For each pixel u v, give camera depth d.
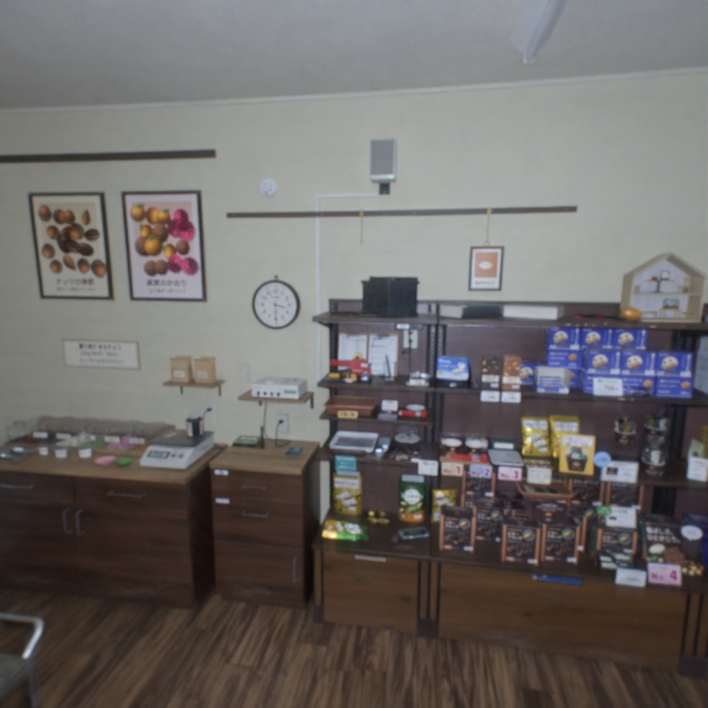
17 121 2.696
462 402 2.517
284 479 2.354
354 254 2.500
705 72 2.103
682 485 2.078
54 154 2.675
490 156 2.307
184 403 2.824
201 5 1.626
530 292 2.382
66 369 2.921
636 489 2.322
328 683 2.086
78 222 2.723
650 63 2.055
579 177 2.258
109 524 2.456
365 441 2.545
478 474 2.221
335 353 2.579
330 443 2.454
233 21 1.721
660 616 2.133
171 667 2.171
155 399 2.853
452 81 2.221
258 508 2.407
